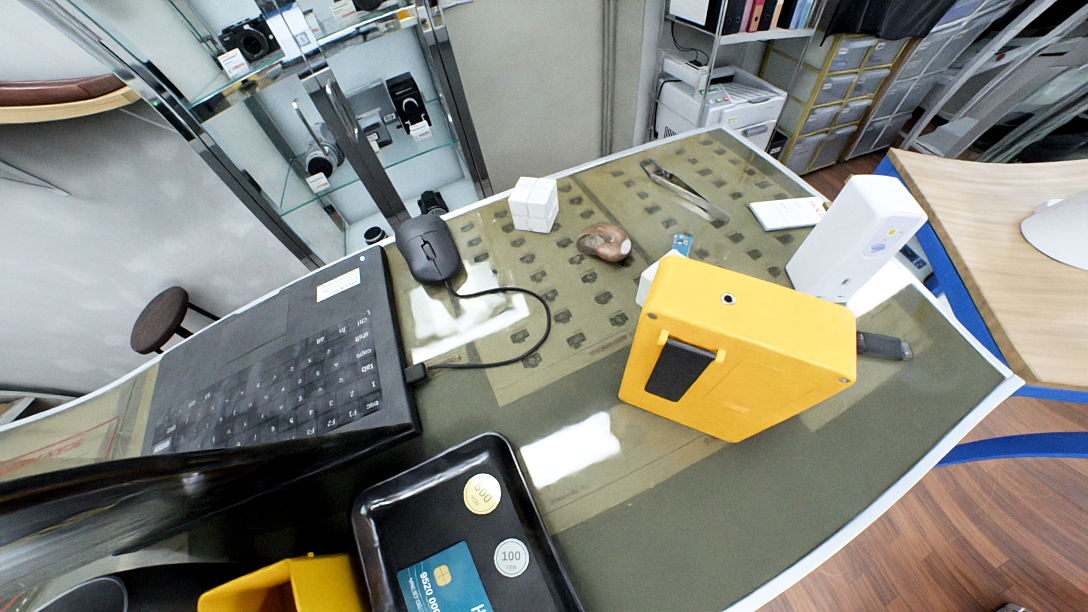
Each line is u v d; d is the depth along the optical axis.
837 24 0.903
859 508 0.184
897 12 0.906
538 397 0.252
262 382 0.265
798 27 0.899
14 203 0.678
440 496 0.216
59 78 0.571
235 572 0.179
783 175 0.352
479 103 1.303
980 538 0.764
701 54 1.213
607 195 0.360
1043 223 0.310
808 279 0.249
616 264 0.309
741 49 1.243
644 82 1.245
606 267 0.308
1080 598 0.694
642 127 1.430
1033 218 0.323
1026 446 0.417
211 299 1.184
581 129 1.595
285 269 1.262
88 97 0.501
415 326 0.299
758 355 0.122
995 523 0.776
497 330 0.286
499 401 0.254
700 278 0.134
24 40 0.538
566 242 0.330
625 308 0.283
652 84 1.265
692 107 1.143
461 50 1.107
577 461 0.225
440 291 0.317
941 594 0.717
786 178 0.349
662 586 0.181
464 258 0.335
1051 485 0.806
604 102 1.492
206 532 0.218
